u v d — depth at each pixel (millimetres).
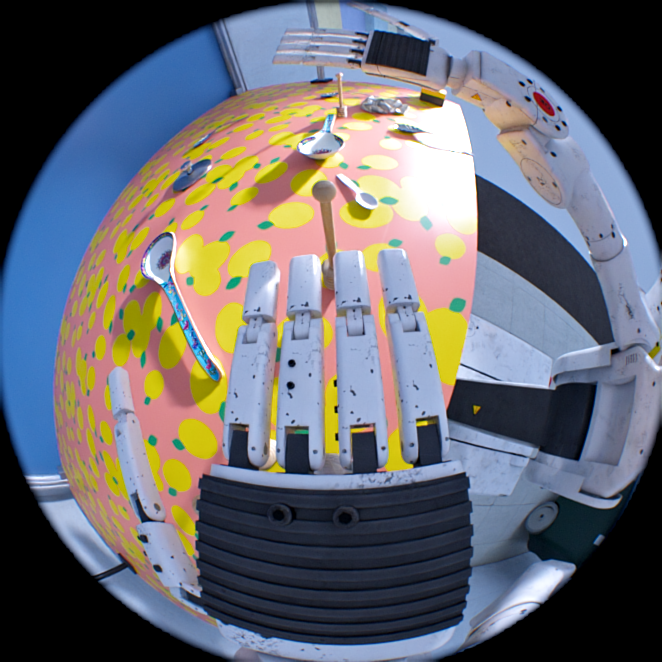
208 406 180
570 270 938
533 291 925
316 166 230
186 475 167
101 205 254
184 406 181
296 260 93
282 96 326
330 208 103
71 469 158
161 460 170
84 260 264
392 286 84
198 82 212
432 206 208
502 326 903
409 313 82
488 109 88
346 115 262
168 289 190
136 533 140
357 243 201
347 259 90
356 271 88
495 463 456
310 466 59
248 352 78
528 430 245
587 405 142
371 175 221
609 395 98
